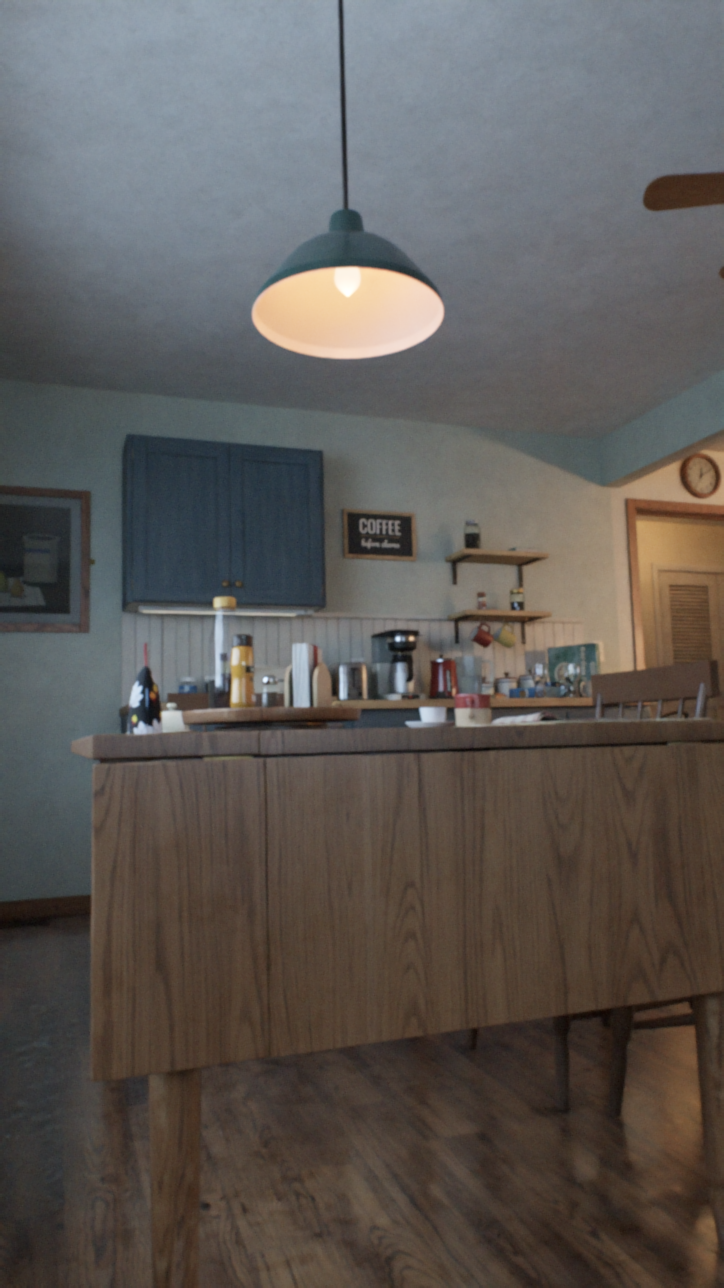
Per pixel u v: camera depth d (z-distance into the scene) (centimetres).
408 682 429.1
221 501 407.7
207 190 275.1
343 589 456.8
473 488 488.3
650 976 122.6
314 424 461.4
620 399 457.1
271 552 413.8
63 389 421.1
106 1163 160.3
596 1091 186.7
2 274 320.9
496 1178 151.2
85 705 408.9
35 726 400.8
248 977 104.7
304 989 106.7
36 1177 155.7
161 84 230.4
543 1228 135.5
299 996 106.4
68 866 399.0
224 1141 167.9
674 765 127.7
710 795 129.2
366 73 228.4
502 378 426.2
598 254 317.9
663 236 307.4
